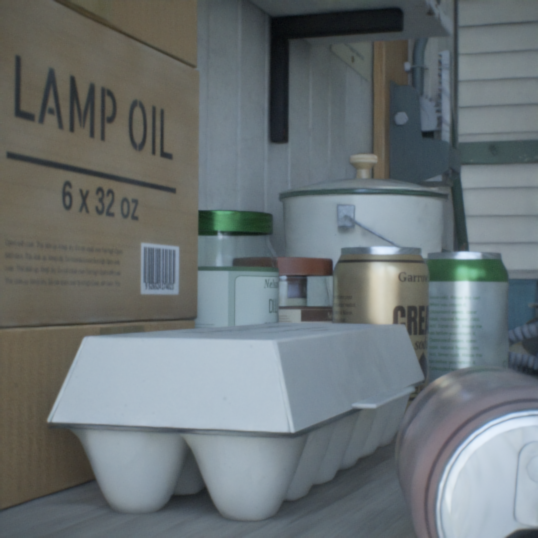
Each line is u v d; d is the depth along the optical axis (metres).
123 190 0.577
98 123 0.552
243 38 1.284
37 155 0.499
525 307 4.101
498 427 0.312
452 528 0.312
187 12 0.655
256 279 0.840
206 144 1.180
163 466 0.461
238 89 1.274
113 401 0.453
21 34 0.487
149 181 0.606
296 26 1.352
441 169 1.831
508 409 0.314
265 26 1.360
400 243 1.206
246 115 1.293
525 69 4.503
